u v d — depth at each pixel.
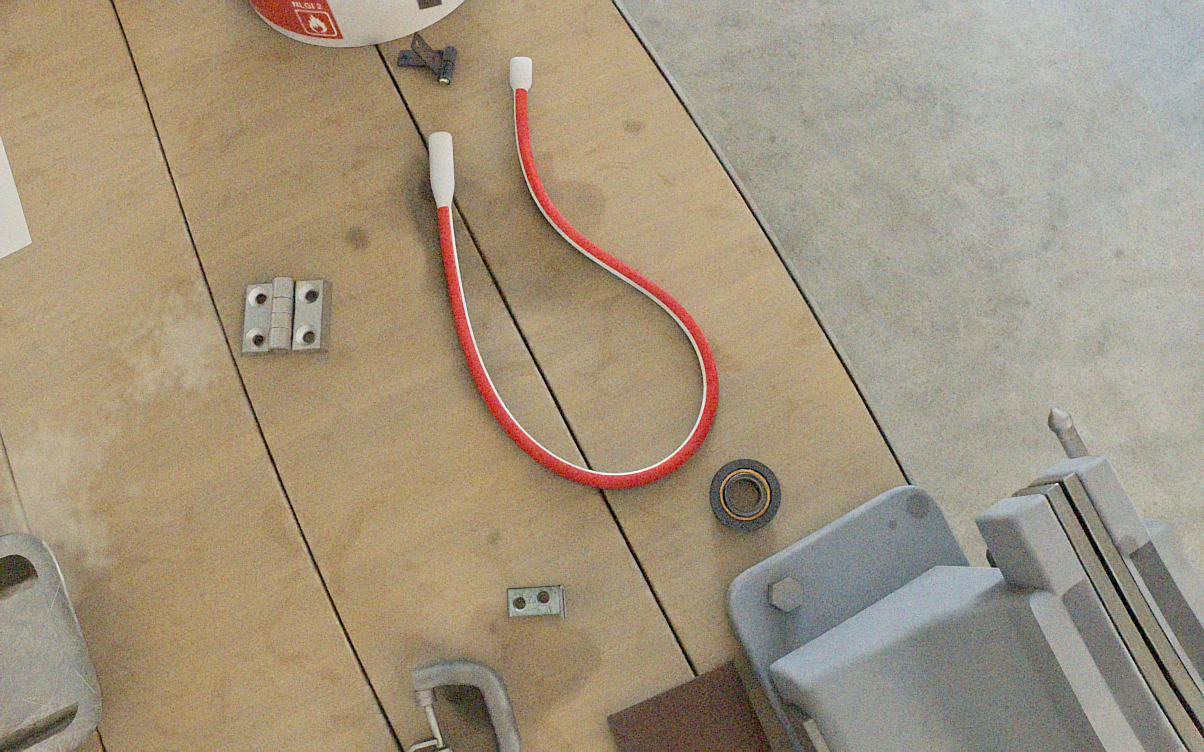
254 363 0.371
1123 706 0.222
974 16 1.427
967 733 0.265
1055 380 1.250
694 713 0.331
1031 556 0.234
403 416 0.366
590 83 0.410
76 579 0.345
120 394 0.366
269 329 0.362
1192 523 1.196
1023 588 0.243
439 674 0.325
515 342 0.375
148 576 0.346
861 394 0.373
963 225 1.314
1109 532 0.235
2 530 0.349
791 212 1.310
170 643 0.339
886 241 1.302
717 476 0.355
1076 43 1.419
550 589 0.347
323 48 0.414
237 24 0.418
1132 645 0.226
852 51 1.395
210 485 0.357
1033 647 0.237
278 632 0.342
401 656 0.341
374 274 0.382
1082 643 0.226
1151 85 1.401
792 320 0.381
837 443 0.367
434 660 0.341
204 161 0.397
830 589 0.337
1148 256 1.311
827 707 0.273
